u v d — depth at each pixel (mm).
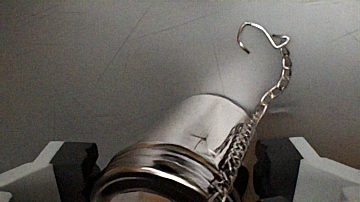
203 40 118
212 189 71
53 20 138
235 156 91
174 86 128
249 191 132
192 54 121
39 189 75
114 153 149
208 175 74
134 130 141
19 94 161
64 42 140
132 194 75
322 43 103
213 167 77
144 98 134
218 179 75
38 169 74
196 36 119
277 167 79
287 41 105
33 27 143
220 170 78
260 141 90
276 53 110
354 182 63
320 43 104
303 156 79
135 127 141
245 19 110
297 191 80
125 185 74
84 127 151
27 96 159
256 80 116
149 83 131
